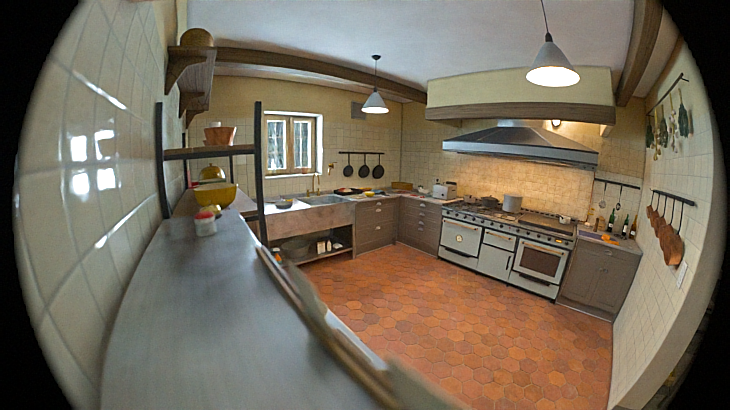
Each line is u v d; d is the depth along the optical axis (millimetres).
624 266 1397
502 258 2541
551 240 2045
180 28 826
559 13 818
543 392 1058
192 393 138
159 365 152
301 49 1867
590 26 776
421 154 4136
